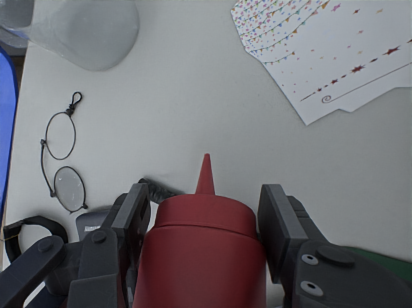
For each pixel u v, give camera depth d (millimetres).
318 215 157
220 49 171
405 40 142
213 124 178
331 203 154
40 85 232
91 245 76
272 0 155
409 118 143
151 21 187
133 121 201
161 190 186
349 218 152
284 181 164
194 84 180
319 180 155
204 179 115
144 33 190
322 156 153
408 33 142
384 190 147
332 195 153
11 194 260
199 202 90
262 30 158
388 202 147
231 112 173
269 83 161
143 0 187
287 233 67
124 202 98
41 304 80
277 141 163
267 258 84
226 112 174
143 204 104
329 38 148
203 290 71
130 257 89
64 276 78
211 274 73
